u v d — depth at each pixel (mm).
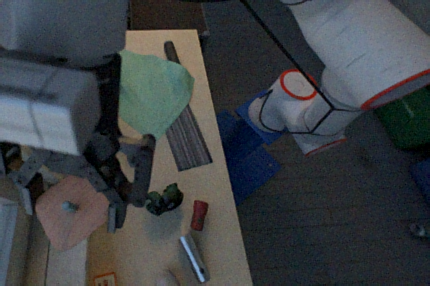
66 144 95
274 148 1480
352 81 382
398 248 1246
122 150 192
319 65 1801
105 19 133
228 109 1597
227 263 555
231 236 582
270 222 1283
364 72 363
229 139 1168
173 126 710
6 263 402
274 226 1274
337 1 393
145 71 801
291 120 765
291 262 1200
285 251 1221
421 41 333
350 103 436
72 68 143
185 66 819
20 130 95
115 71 172
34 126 91
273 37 377
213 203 616
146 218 594
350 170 1431
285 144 1495
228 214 605
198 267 519
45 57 123
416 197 1370
